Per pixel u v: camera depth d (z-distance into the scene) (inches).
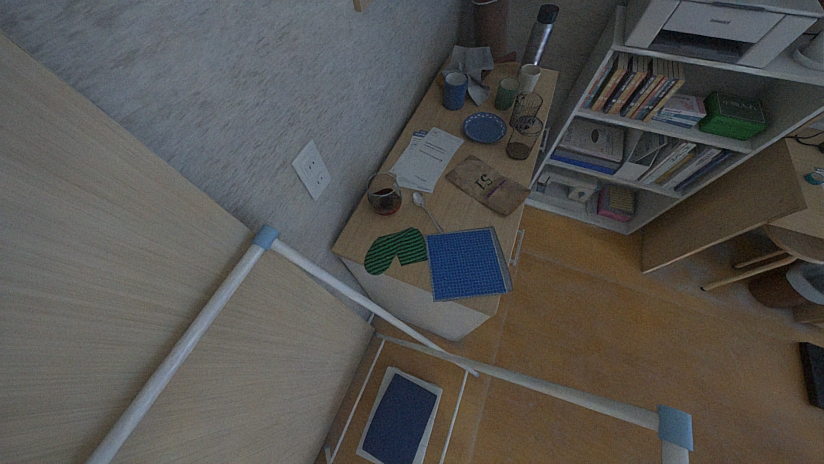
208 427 16.97
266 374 21.33
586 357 51.13
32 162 7.05
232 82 13.01
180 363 12.20
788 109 35.83
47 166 7.31
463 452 44.86
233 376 17.61
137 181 9.30
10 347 7.79
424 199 28.64
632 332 53.01
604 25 42.60
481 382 49.63
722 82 41.88
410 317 47.47
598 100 42.04
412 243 26.23
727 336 52.20
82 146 7.80
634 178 50.55
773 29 28.32
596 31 43.59
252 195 16.41
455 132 33.86
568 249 61.83
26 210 7.22
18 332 7.84
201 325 12.71
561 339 52.77
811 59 31.05
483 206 28.45
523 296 56.99
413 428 38.40
